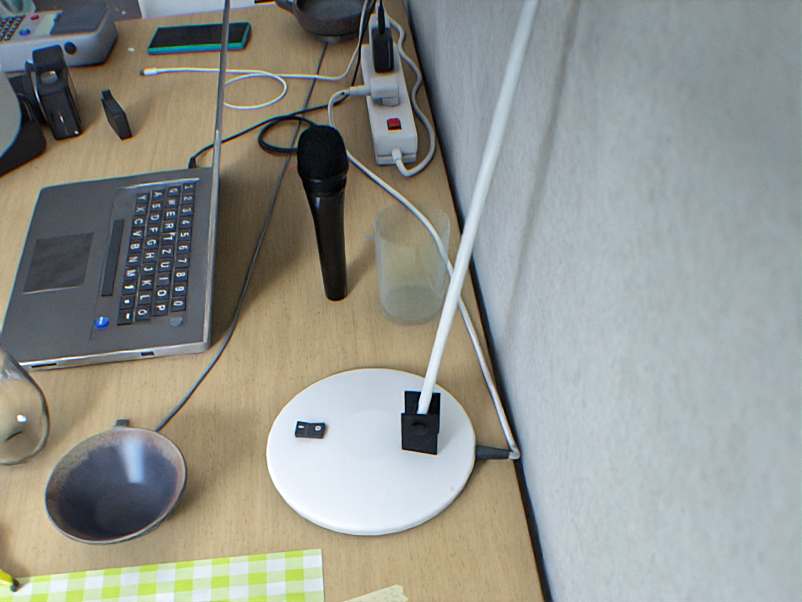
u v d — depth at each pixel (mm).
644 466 413
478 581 658
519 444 736
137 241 885
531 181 582
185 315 818
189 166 960
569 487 571
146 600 661
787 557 276
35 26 1129
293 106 1048
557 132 499
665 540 394
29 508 717
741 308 289
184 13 1276
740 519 310
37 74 990
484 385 768
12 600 667
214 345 812
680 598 381
